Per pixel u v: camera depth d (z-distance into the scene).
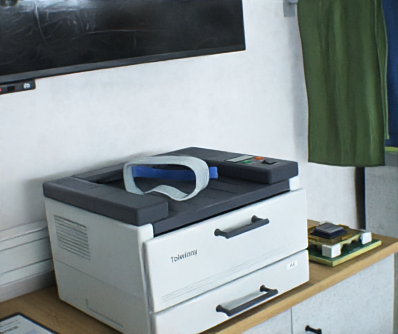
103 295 1.158
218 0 1.512
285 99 1.831
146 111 1.523
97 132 1.441
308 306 1.324
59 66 1.263
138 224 1.025
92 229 1.136
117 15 1.336
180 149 1.465
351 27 1.636
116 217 1.067
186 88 1.593
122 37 1.351
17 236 1.291
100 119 1.443
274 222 1.207
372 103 1.643
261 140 1.785
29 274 1.311
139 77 1.499
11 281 1.293
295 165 1.252
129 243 1.053
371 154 1.677
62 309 1.272
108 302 1.149
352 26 1.633
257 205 1.174
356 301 1.440
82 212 1.152
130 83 1.484
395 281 2.024
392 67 1.747
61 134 1.383
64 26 1.259
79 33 1.283
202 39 1.493
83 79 1.403
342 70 1.687
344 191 2.063
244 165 1.260
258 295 1.202
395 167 1.943
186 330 1.093
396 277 2.018
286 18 1.799
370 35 1.602
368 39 1.608
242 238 1.156
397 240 1.495
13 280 1.289
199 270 1.097
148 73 1.514
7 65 1.191
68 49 1.271
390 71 1.753
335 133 1.745
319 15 1.703
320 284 1.309
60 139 1.383
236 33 1.560
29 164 1.341
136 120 1.507
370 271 1.462
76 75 1.390
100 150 1.452
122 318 1.123
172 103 1.570
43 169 1.364
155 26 1.403
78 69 1.292
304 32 1.752
